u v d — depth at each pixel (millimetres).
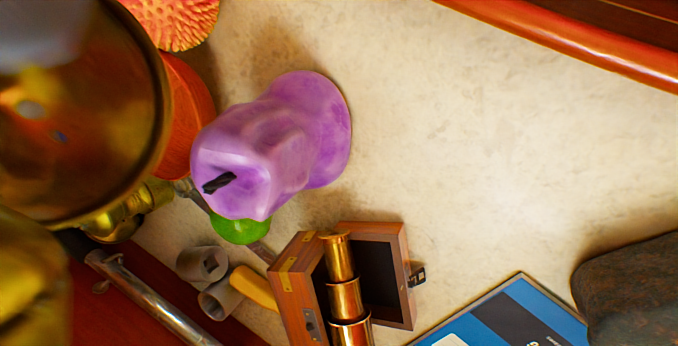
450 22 200
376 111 242
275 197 184
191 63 303
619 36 147
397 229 258
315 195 299
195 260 366
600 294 183
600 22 814
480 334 268
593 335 183
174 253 448
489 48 196
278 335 414
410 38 213
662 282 168
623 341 175
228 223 285
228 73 289
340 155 245
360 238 269
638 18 786
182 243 429
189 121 323
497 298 249
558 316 233
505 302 247
